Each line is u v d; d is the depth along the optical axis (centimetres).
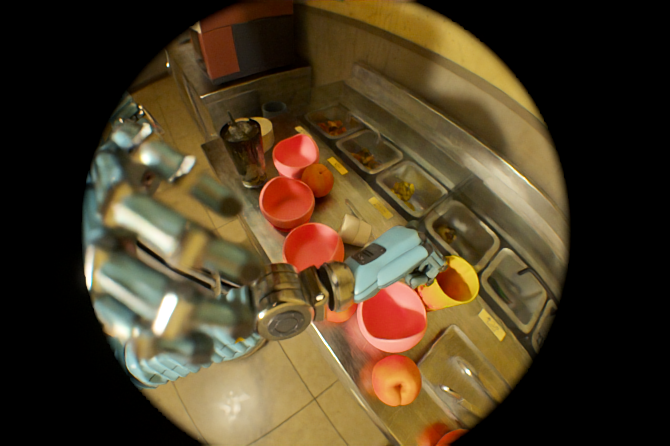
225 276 71.1
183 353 8.3
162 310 6.8
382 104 67.0
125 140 8.8
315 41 87.0
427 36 51.6
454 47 47.7
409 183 65.8
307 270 27.0
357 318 37.6
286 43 85.1
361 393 34.7
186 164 8.6
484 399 33.5
